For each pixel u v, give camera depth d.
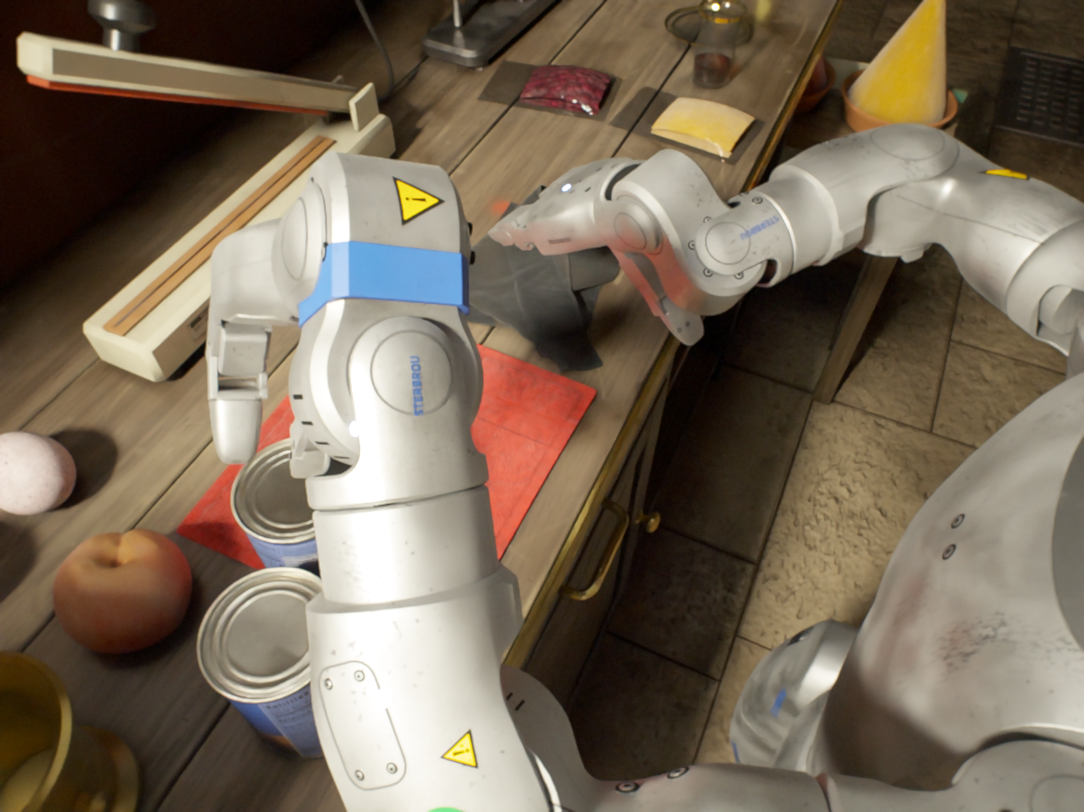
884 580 0.395
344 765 0.240
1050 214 0.420
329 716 0.240
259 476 0.485
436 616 0.233
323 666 0.240
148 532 0.520
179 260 0.692
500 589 0.250
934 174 0.472
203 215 0.823
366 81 0.987
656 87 0.980
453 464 0.243
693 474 1.655
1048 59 2.719
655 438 1.037
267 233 0.303
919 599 0.338
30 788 0.467
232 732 0.502
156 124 0.859
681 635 1.438
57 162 0.768
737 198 0.482
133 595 0.489
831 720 0.438
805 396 1.786
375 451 0.235
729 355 1.863
